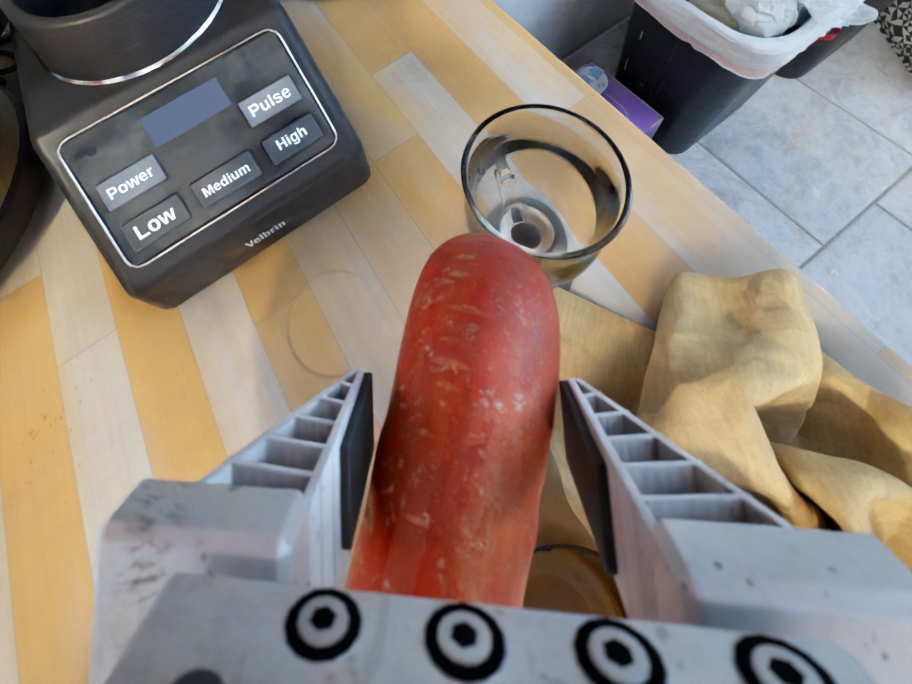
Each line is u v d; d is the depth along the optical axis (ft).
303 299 1.143
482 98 1.383
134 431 1.039
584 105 1.325
